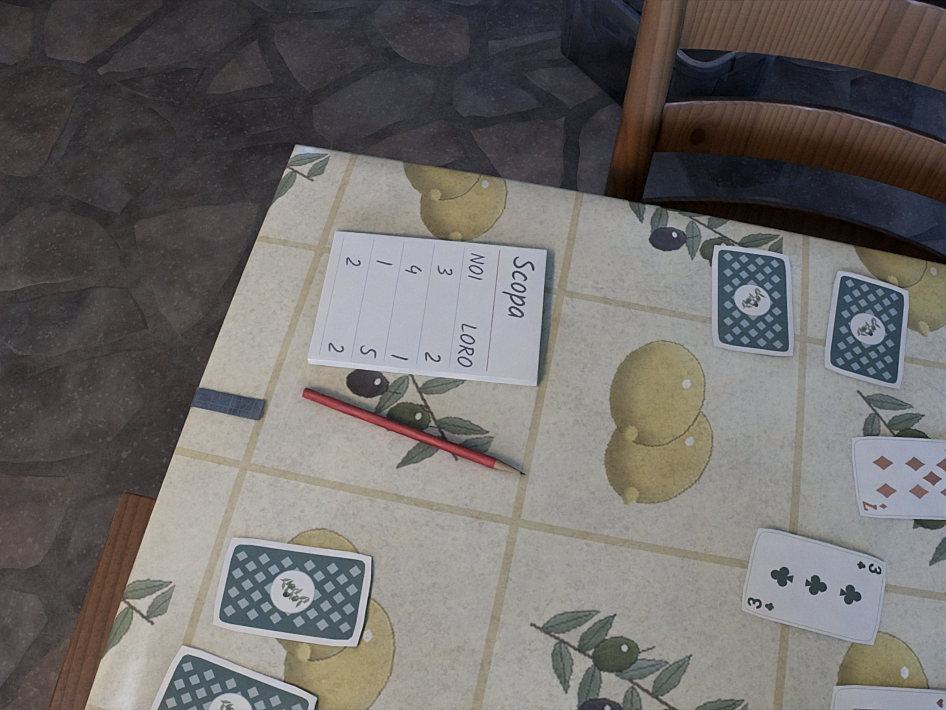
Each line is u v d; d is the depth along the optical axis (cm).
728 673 53.4
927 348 64.7
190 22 188.2
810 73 184.9
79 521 135.2
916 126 179.0
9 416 143.2
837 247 68.9
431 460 59.8
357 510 58.1
